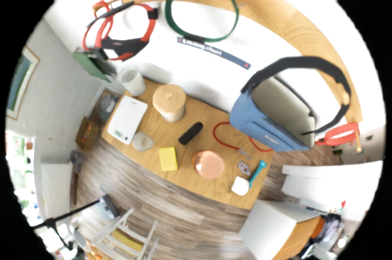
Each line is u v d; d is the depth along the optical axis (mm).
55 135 647
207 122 521
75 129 1033
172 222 1070
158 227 1034
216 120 526
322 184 577
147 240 654
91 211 929
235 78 317
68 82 651
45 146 463
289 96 222
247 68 256
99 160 1145
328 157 1432
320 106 184
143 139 484
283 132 190
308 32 64
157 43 293
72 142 1012
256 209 1073
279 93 236
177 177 462
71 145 997
